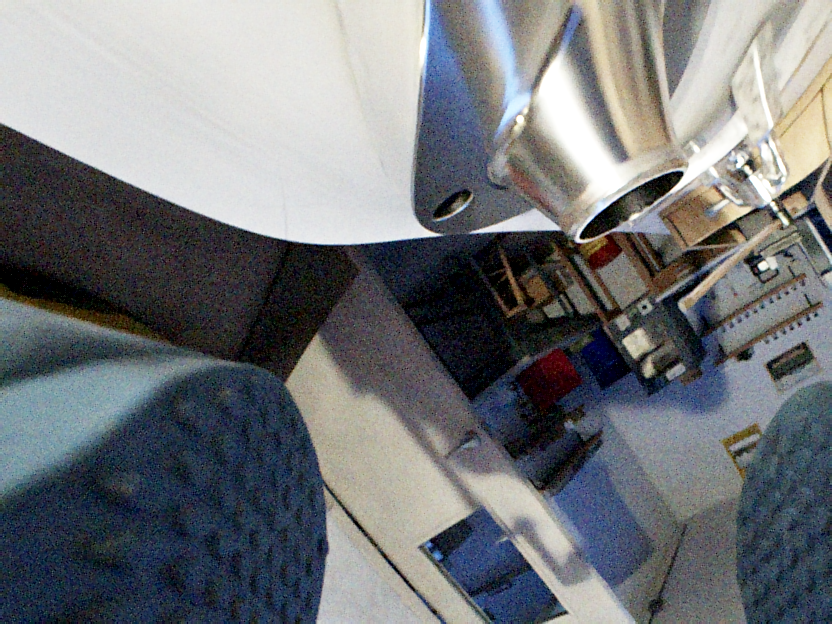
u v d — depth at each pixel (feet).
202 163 0.464
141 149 0.451
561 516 11.607
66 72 0.422
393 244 6.576
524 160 0.527
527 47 0.455
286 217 0.523
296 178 0.496
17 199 4.299
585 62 0.469
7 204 4.322
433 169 0.489
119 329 4.839
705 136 1.131
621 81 0.483
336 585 6.768
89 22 0.411
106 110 0.435
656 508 15.883
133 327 4.933
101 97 0.431
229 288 5.189
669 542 15.737
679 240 1.783
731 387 13.939
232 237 4.728
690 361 12.385
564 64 0.467
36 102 0.431
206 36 0.422
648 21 0.494
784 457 0.207
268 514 0.169
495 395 11.280
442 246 7.959
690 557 13.907
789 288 12.114
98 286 4.839
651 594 13.419
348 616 6.753
